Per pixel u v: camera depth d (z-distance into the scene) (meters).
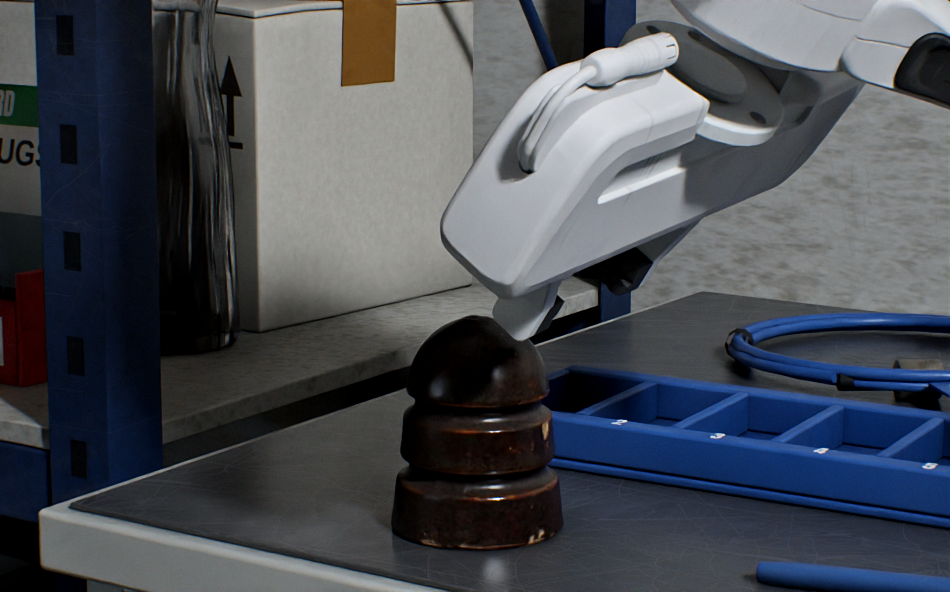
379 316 1.279
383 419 1.030
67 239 0.979
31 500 1.024
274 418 1.630
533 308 0.764
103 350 0.978
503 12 1.459
